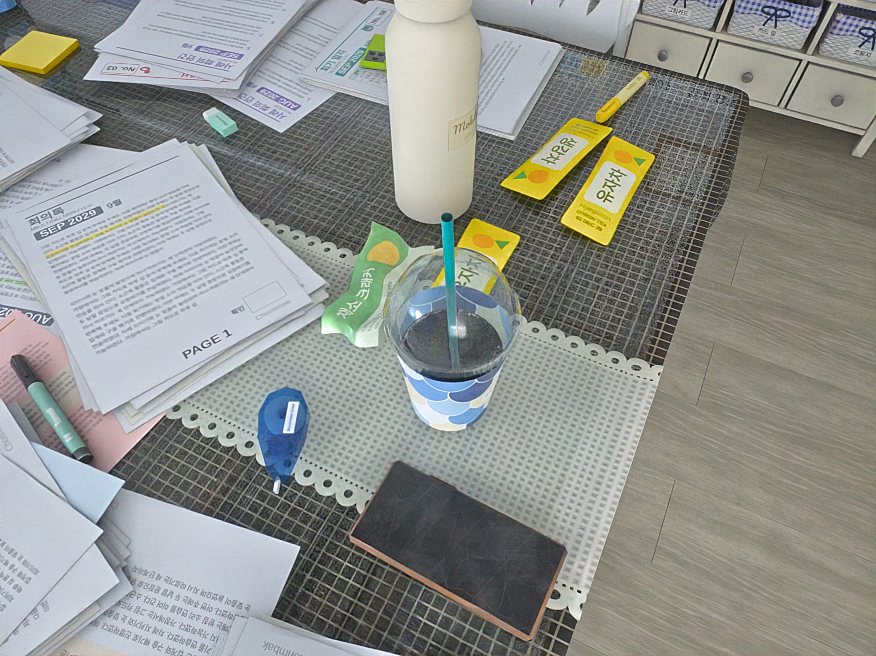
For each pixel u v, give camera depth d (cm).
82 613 45.9
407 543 48.6
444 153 61.8
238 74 83.5
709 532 122.8
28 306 62.8
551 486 52.9
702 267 161.9
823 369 144.3
